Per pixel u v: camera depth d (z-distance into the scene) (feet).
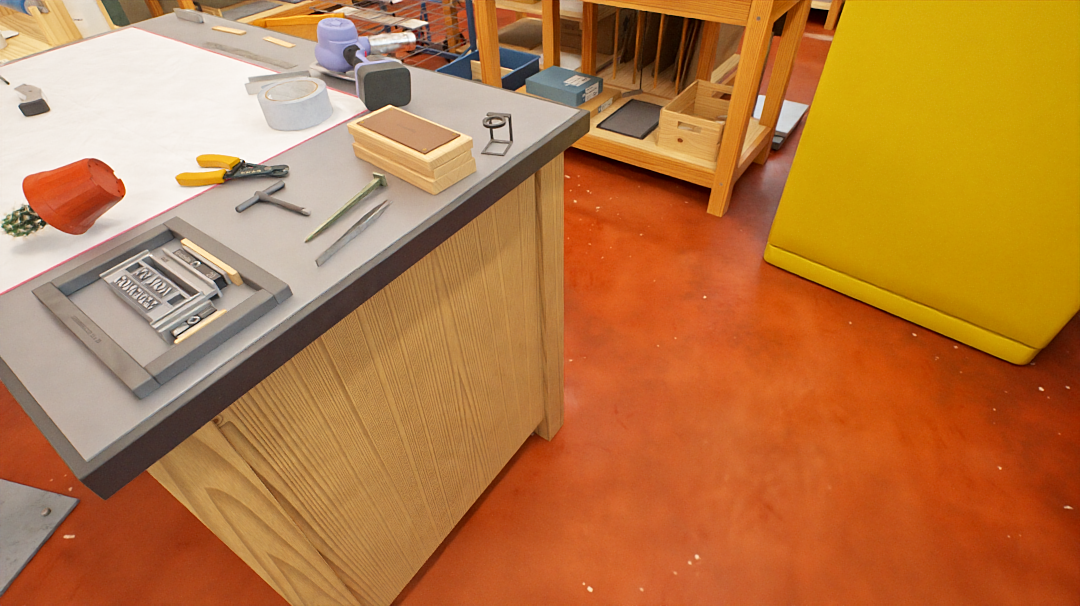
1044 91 3.987
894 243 5.291
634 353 5.495
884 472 4.443
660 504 4.333
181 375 1.663
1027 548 3.955
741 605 3.772
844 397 4.997
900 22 4.344
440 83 3.256
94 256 2.134
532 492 4.455
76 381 1.663
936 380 5.089
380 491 2.915
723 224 7.011
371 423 2.616
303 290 1.930
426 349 2.757
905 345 5.415
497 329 3.291
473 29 9.942
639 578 3.933
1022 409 4.817
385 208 2.269
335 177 2.499
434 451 3.234
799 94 9.773
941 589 3.786
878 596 3.773
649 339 5.623
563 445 4.763
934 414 4.822
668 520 4.236
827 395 5.021
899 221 5.153
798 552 4.015
